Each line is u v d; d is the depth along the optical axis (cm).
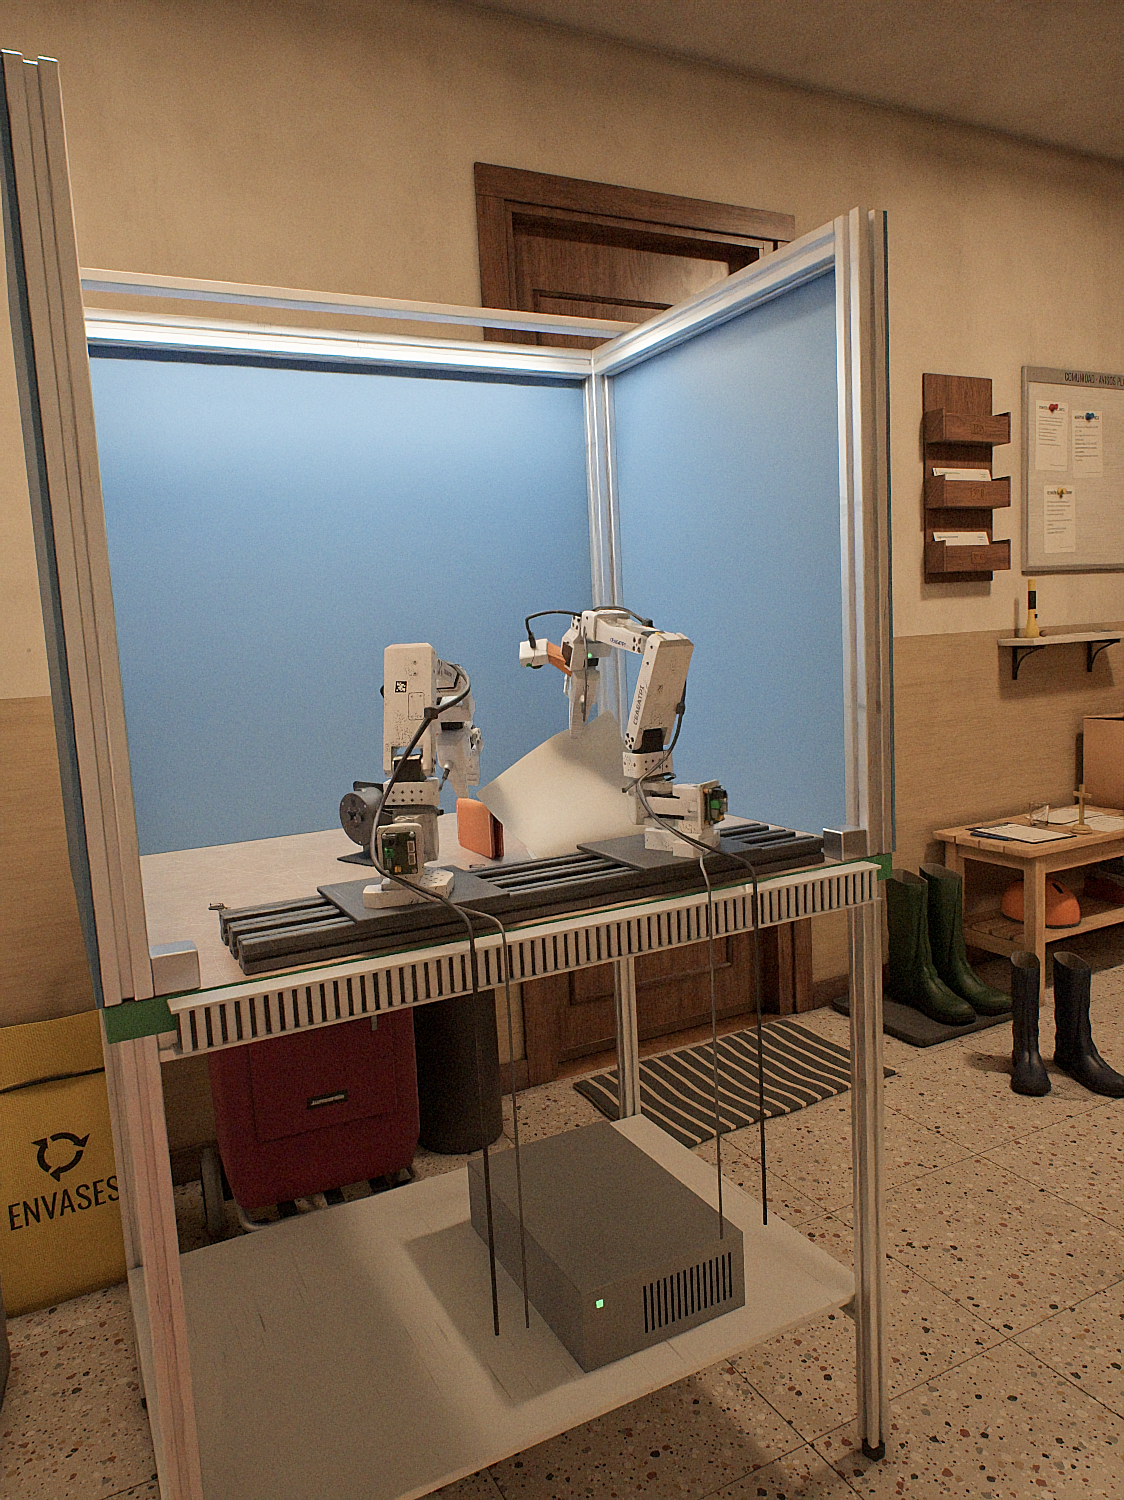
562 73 235.4
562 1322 128.3
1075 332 320.5
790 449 136.3
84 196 193.5
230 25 202.7
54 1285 176.6
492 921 103.9
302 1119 172.4
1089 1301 164.9
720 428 149.2
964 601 308.0
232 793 154.5
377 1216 159.7
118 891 87.2
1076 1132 217.3
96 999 86.2
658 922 108.5
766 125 261.9
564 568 177.0
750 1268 142.1
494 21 227.1
